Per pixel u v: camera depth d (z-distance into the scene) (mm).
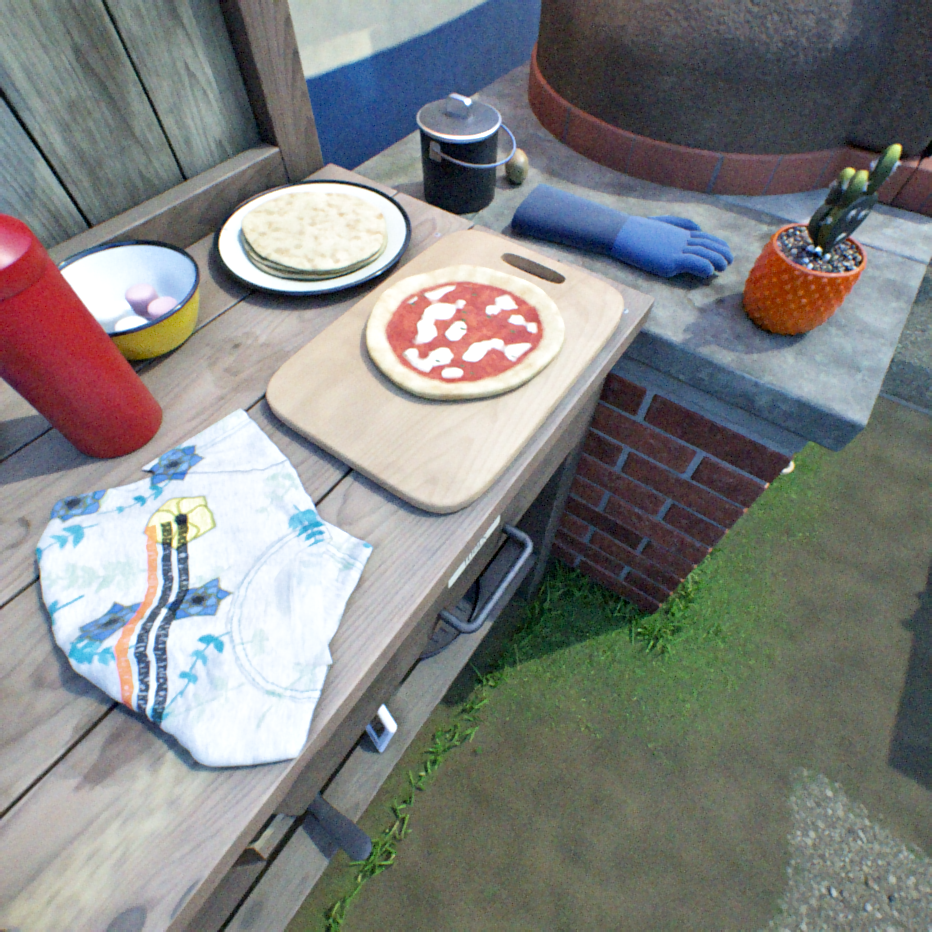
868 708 1212
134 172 608
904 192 870
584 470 1055
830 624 1316
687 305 746
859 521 1479
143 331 509
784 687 1231
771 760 1149
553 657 1259
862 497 1523
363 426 493
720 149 862
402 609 416
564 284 613
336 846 838
